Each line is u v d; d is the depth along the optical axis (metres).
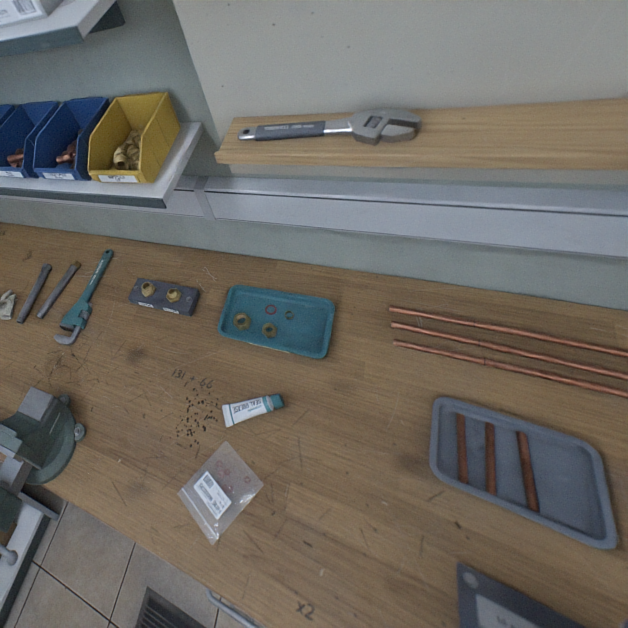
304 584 0.698
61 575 1.605
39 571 1.640
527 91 0.576
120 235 1.354
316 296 0.991
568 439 0.689
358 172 0.771
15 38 0.640
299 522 0.745
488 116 0.592
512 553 0.650
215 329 1.029
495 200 0.702
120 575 1.538
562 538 0.646
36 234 1.524
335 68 0.655
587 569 0.625
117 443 0.940
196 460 0.861
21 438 0.890
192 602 1.425
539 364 0.772
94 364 1.090
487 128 0.580
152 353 1.049
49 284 1.336
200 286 1.125
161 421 0.936
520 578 0.635
